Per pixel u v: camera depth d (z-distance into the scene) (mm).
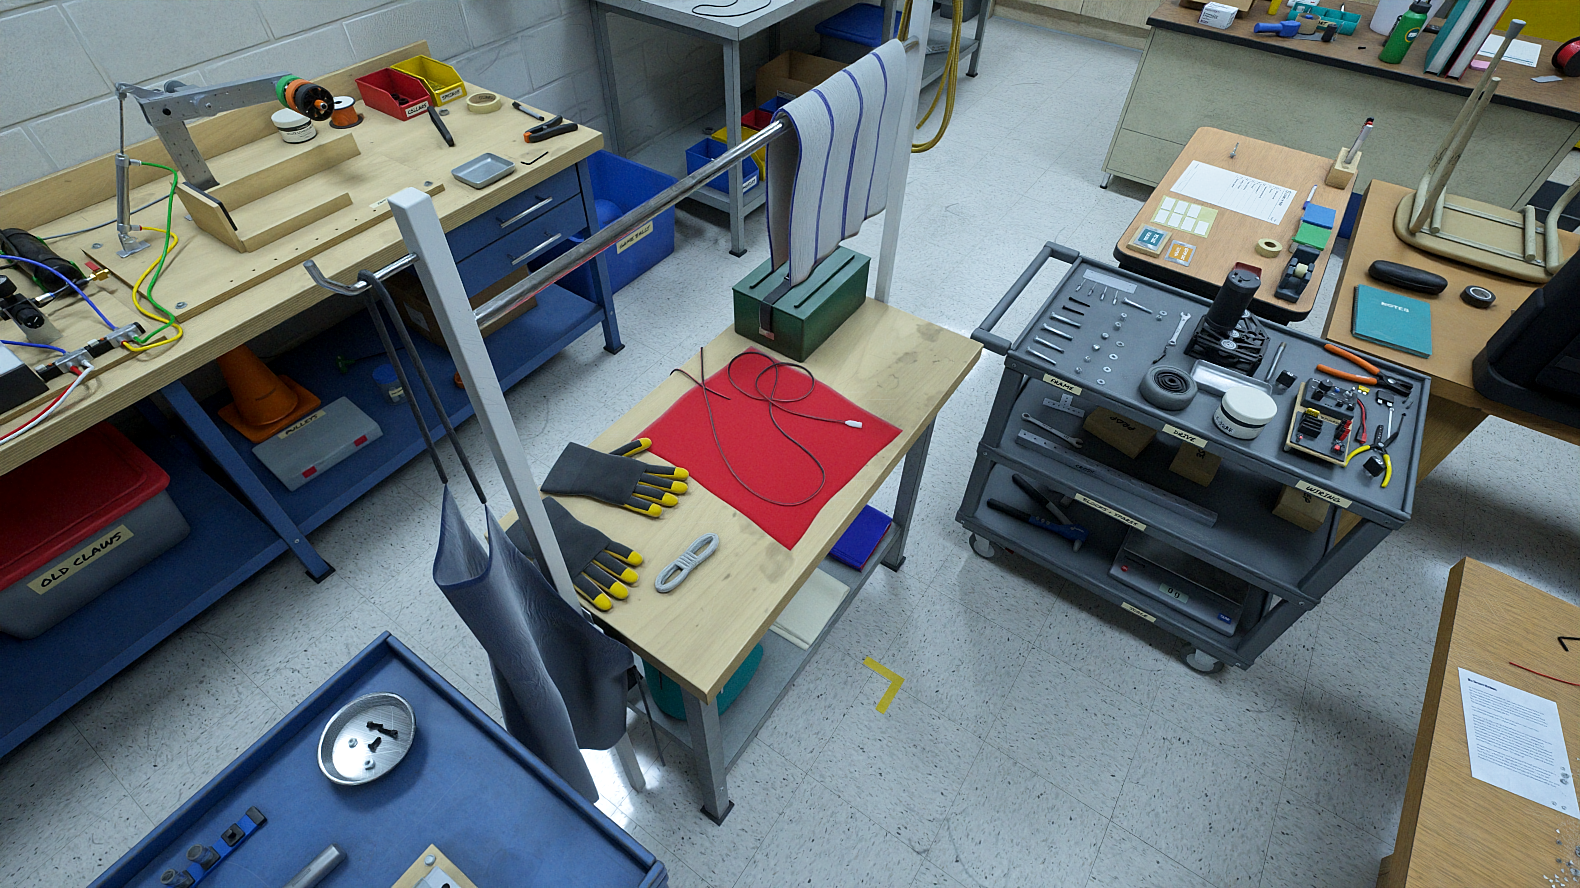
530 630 1007
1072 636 1954
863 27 3637
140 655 1711
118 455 1779
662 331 2764
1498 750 1036
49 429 1325
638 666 1668
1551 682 1106
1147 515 1660
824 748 1750
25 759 1702
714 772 1422
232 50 1928
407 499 2222
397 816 843
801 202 1070
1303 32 2840
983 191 3485
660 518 1204
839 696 1835
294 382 2248
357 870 806
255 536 1886
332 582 2028
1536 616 1180
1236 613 1776
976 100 4154
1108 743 1767
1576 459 2403
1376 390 1529
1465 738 1047
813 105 1020
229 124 1974
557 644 1093
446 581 775
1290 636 1963
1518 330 1438
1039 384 1942
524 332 2439
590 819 837
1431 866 937
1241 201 1980
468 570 918
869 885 1560
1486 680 1105
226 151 1995
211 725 1762
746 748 1747
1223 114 3034
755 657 1572
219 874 801
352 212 1769
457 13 2378
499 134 2087
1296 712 1824
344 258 1675
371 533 2138
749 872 1573
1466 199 2011
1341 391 1451
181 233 1699
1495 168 2651
